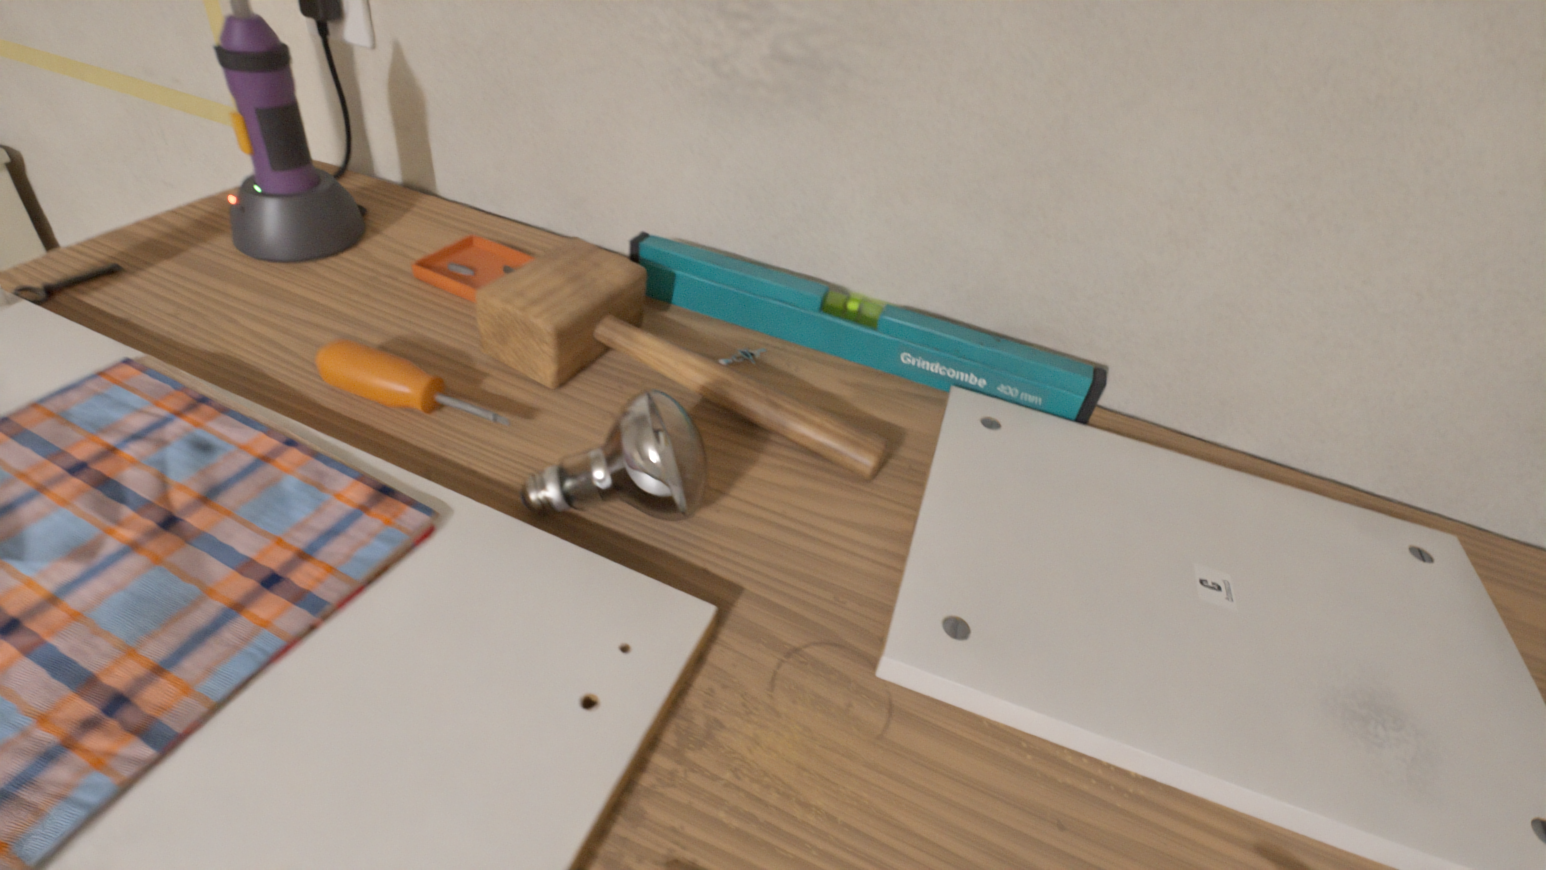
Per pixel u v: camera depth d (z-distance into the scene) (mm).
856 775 346
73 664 316
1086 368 559
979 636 394
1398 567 474
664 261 633
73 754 287
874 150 594
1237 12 459
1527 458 526
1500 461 535
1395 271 499
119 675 315
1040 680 377
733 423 538
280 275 620
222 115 865
